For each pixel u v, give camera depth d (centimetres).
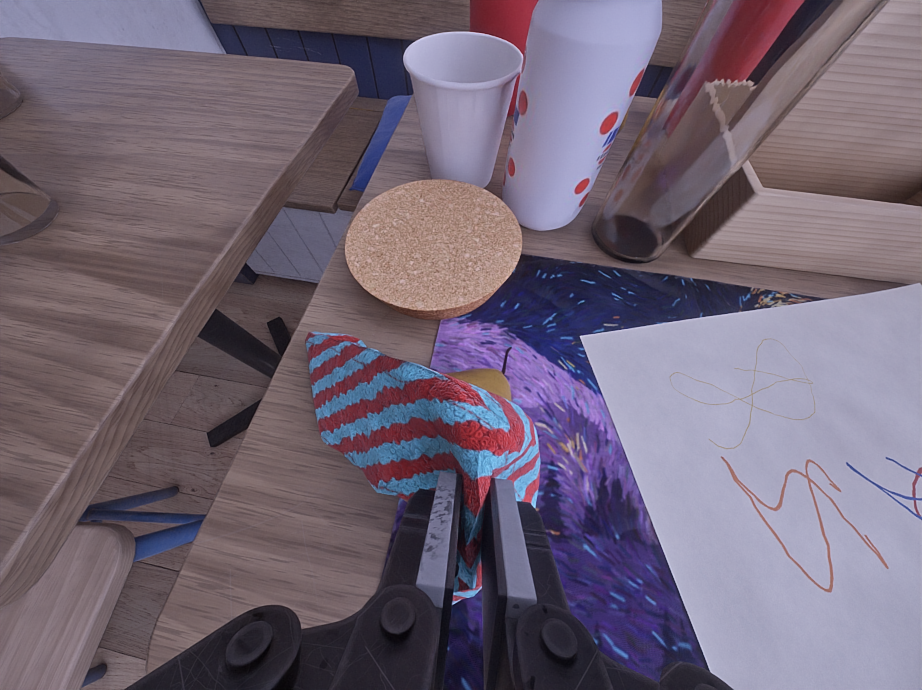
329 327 21.4
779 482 16.8
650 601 14.4
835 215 19.9
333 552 15.2
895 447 17.9
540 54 15.9
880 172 23.7
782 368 20.3
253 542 15.3
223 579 14.6
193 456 84.4
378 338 21.0
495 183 29.2
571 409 18.8
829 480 17.0
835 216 20.0
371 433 12.1
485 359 20.3
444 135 23.2
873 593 14.6
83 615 35.2
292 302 109.6
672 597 14.5
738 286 23.7
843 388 19.7
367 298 22.6
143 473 82.1
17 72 38.7
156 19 68.5
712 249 24.0
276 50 84.2
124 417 19.1
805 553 15.3
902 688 12.9
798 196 19.3
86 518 56.9
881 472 17.2
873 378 20.1
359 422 12.7
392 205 23.1
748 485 16.7
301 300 110.0
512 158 21.9
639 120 35.3
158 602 69.3
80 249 24.4
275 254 94.0
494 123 22.9
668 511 16.2
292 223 79.7
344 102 38.3
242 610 14.0
